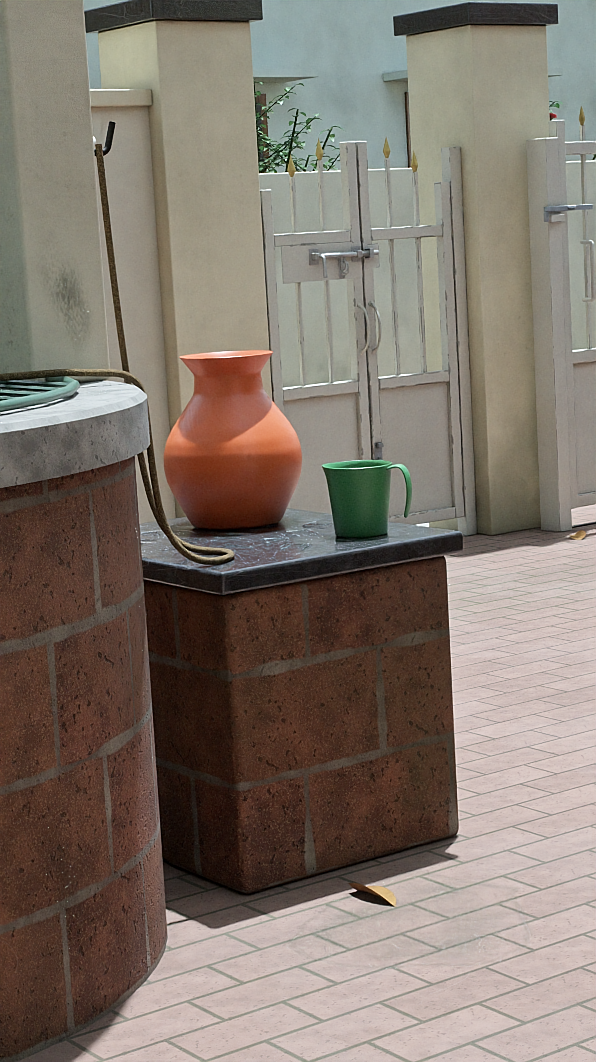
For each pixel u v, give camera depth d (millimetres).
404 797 3598
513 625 5555
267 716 3407
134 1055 2786
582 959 3048
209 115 6297
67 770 2839
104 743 2924
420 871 3501
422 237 7222
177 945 3206
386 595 3533
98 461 2850
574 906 3281
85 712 2874
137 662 3057
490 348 7052
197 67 6257
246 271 6429
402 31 7115
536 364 7107
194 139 6273
